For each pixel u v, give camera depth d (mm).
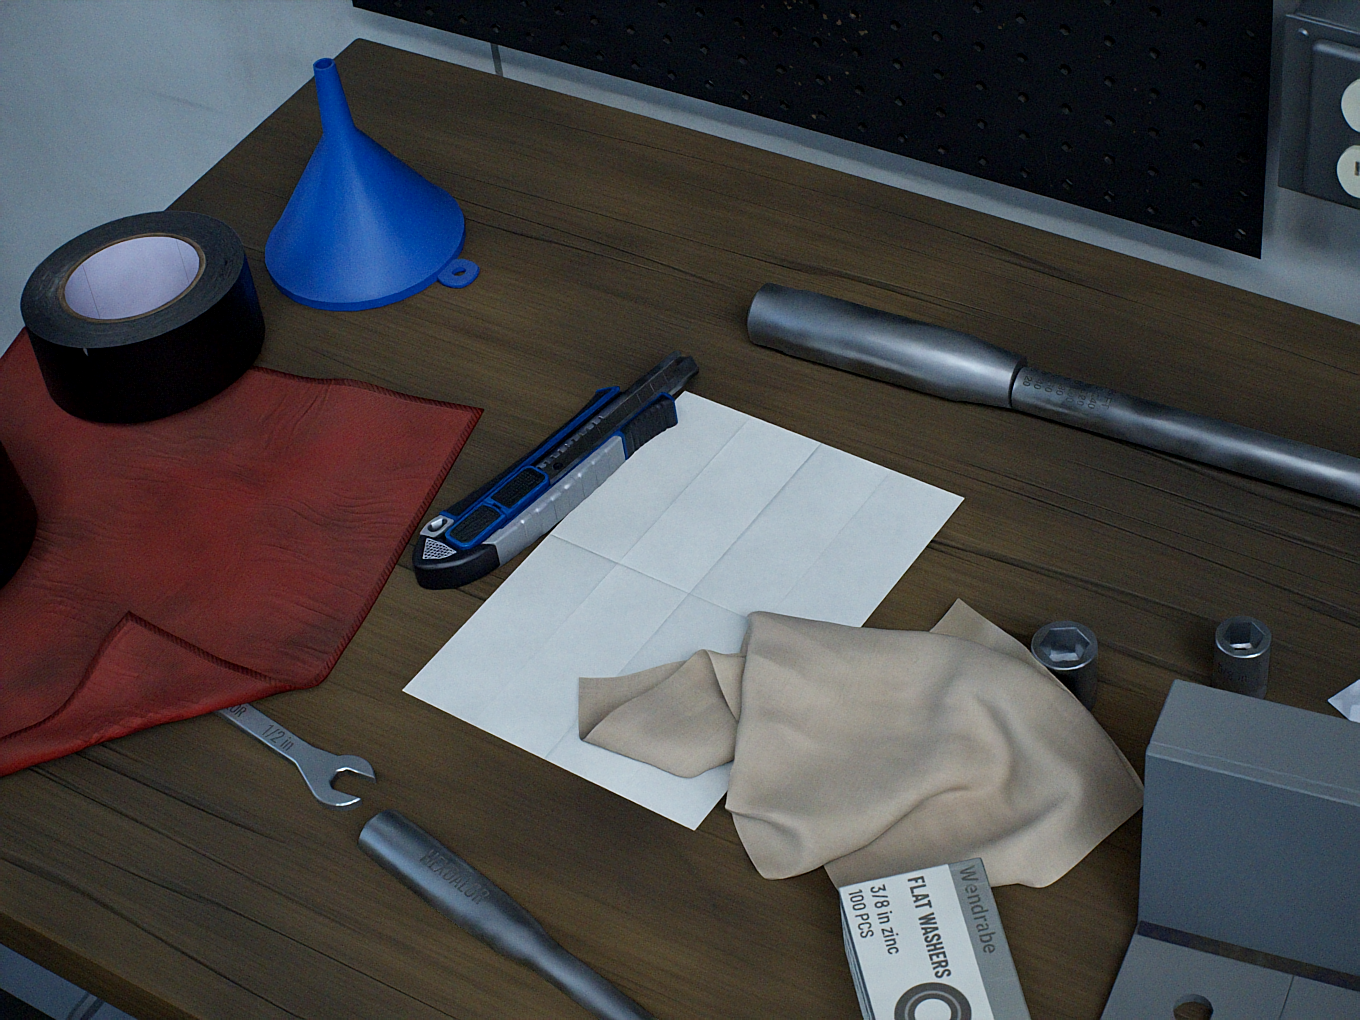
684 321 1387
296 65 1722
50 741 1194
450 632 1239
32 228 2046
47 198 2004
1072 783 1097
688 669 1189
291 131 1554
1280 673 1166
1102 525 1245
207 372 1358
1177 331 1341
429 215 1433
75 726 1206
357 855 1145
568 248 1442
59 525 1320
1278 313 1343
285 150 1540
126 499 1329
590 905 1112
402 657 1230
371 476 1322
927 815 1127
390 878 1134
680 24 1466
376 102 1567
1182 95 1302
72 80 1878
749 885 1112
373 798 1168
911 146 1431
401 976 1094
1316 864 992
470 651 1227
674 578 1248
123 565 1294
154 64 1809
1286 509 1240
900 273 1397
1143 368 1323
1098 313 1357
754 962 1082
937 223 1425
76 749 1193
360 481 1320
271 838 1157
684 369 1335
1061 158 1376
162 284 1425
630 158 1497
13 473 1286
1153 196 1358
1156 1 1271
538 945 1079
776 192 1460
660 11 1467
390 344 1398
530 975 1088
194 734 1207
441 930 1110
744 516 1274
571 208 1469
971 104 1386
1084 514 1252
